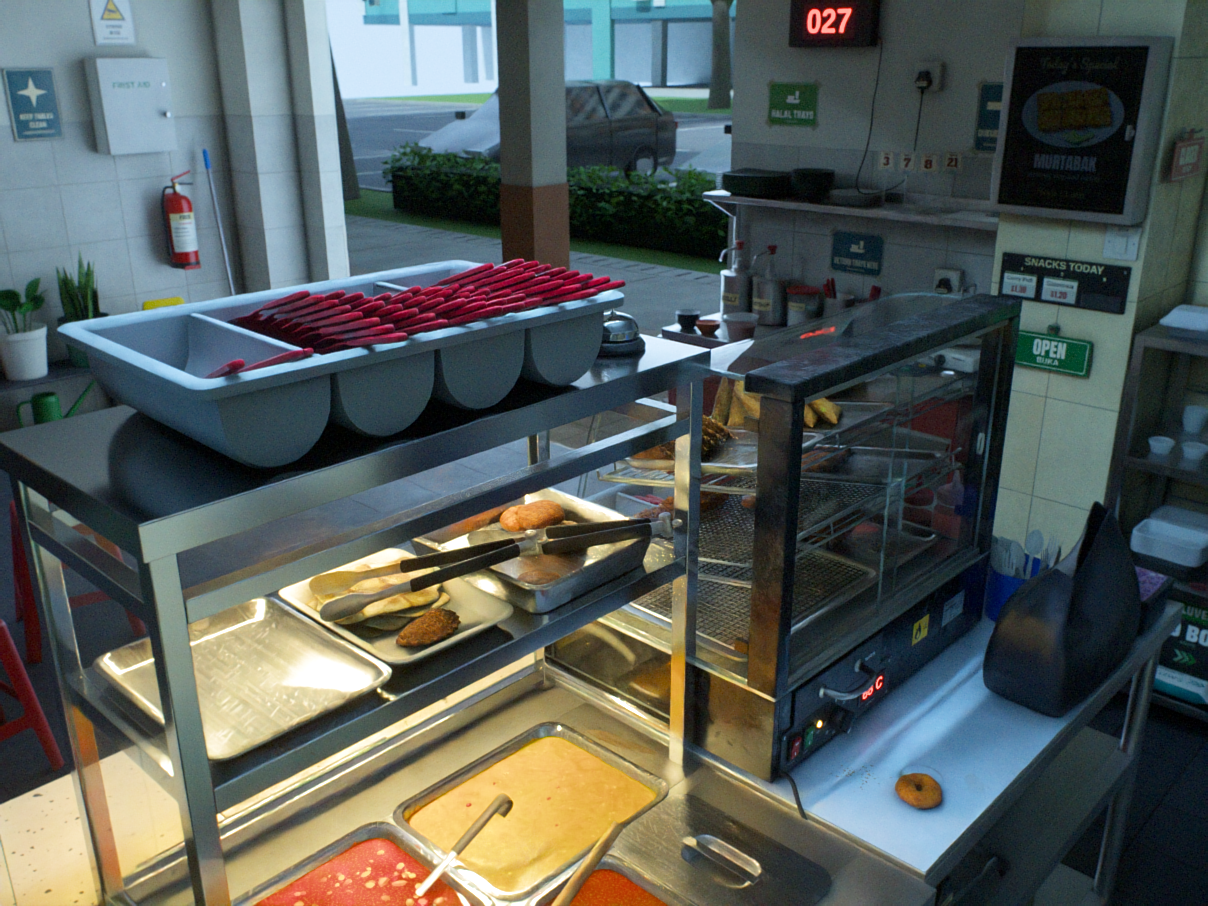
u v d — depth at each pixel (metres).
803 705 1.558
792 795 1.546
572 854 1.469
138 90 5.559
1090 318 2.961
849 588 1.802
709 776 1.605
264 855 1.452
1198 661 3.075
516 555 1.379
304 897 1.396
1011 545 2.001
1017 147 2.885
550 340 1.229
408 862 1.455
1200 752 3.033
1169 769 2.963
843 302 3.812
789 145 3.929
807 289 3.925
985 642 1.939
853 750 1.644
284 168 6.082
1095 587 1.799
